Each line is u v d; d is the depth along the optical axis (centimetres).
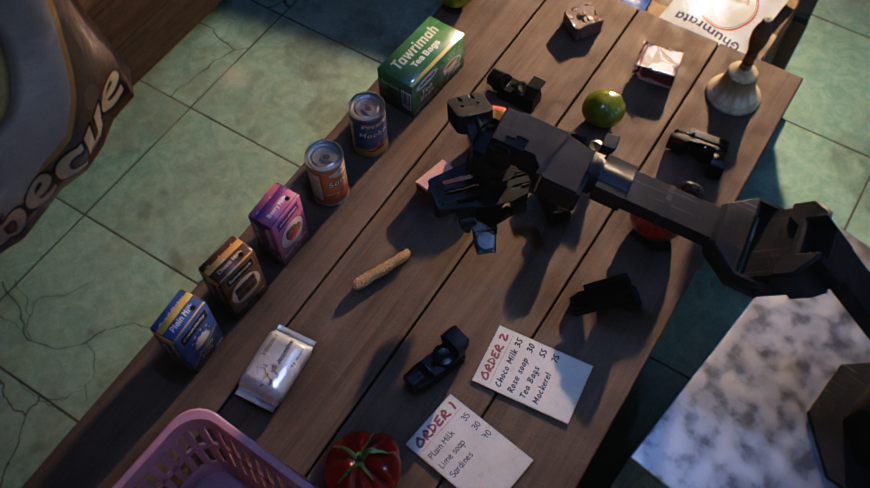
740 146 127.3
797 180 217.9
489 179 97.5
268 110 230.5
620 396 108.2
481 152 96.4
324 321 113.7
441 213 101.8
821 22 244.6
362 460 98.4
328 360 110.9
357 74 236.5
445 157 126.7
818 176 218.4
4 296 203.6
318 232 120.5
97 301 202.5
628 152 126.9
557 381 109.0
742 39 152.9
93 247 209.8
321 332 112.9
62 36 26.9
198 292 116.0
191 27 237.6
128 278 205.5
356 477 97.3
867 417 104.5
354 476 97.2
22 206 28.7
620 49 136.9
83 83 28.3
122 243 210.3
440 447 104.9
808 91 232.2
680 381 191.4
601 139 128.1
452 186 102.0
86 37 28.1
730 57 135.9
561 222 121.0
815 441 109.8
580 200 122.8
